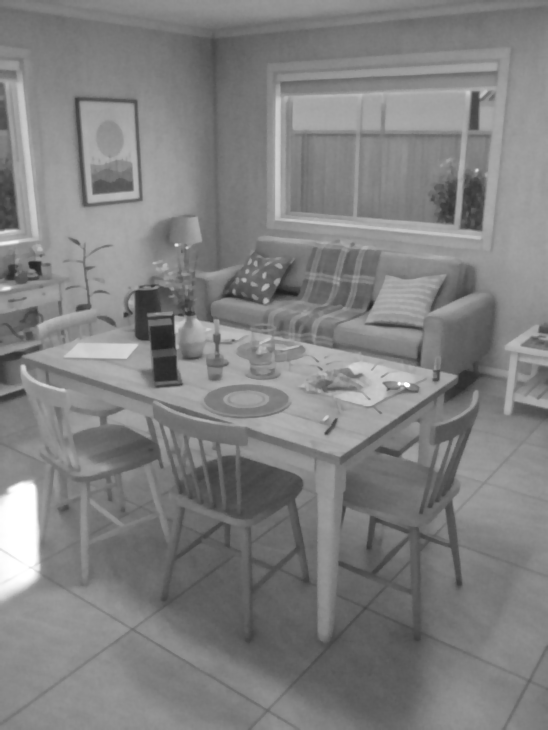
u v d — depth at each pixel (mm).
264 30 5354
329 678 2212
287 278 5372
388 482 2520
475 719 2055
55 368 2829
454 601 2576
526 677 2213
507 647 2344
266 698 2134
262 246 5503
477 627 2440
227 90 5722
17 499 3289
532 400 4154
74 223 4939
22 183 4640
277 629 2432
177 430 2244
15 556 2847
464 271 4660
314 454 2106
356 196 5364
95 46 4786
